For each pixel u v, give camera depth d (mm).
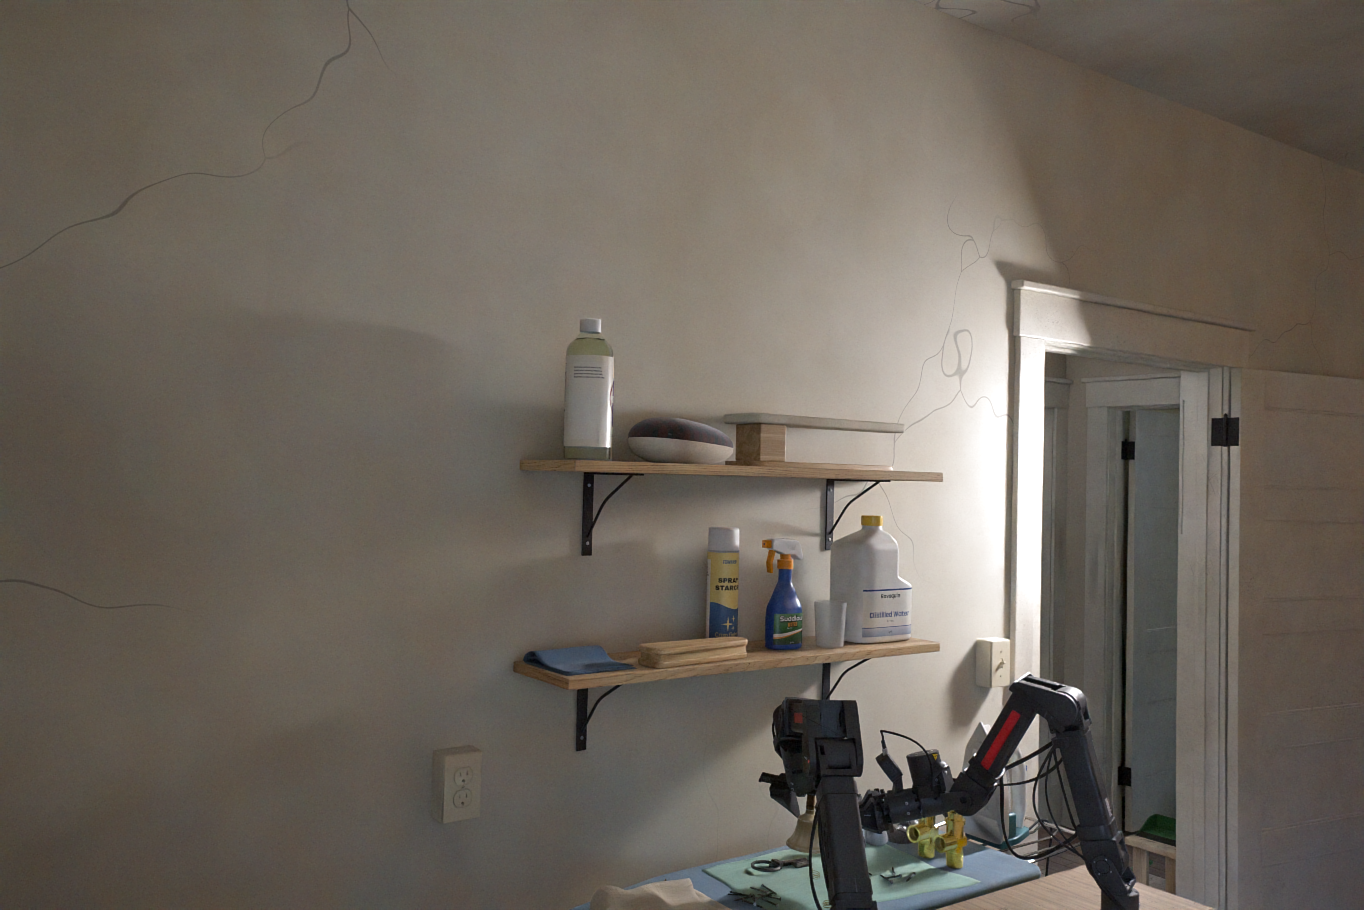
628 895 1942
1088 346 3086
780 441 2270
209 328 1738
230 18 1760
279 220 1801
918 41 2693
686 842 2275
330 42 1852
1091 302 3070
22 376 1592
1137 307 3166
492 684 2019
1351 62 3028
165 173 1703
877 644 2373
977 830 2439
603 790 2158
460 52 1988
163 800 1698
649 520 2224
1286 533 3562
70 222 1628
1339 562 3686
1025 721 2000
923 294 2702
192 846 1722
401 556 1919
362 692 1878
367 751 1883
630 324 2199
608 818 2164
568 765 2112
